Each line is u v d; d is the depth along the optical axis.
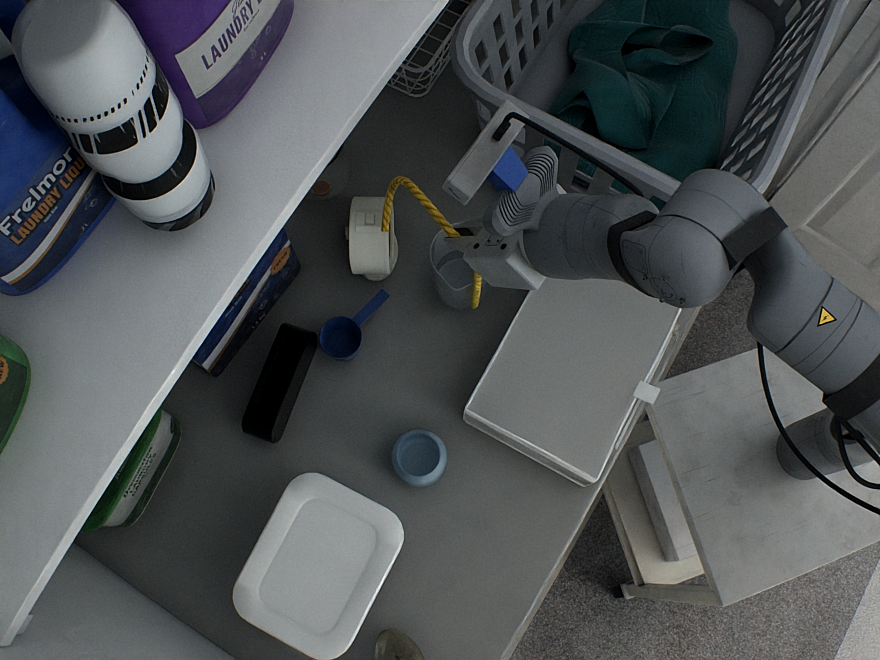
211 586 0.977
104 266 0.614
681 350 2.009
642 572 1.646
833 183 1.664
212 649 0.929
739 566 1.159
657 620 1.827
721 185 0.555
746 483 1.193
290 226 1.111
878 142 1.476
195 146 0.546
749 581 1.152
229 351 1.033
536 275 0.733
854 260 1.850
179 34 0.531
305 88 0.658
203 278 0.611
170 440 0.989
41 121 0.502
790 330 0.538
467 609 0.972
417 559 0.989
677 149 1.103
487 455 1.025
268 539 0.911
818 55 0.897
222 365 1.039
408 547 0.993
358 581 0.901
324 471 1.018
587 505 1.008
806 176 1.702
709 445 1.210
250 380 1.050
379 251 1.003
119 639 0.744
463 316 1.076
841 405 0.546
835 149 1.572
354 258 1.009
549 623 1.826
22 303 0.605
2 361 0.539
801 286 0.534
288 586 0.899
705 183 0.560
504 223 0.668
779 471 1.198
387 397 1.045
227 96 0.627
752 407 1.226
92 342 0.597
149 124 0.469
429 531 0.998
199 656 0.865
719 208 0.547
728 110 1.161
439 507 1.007
